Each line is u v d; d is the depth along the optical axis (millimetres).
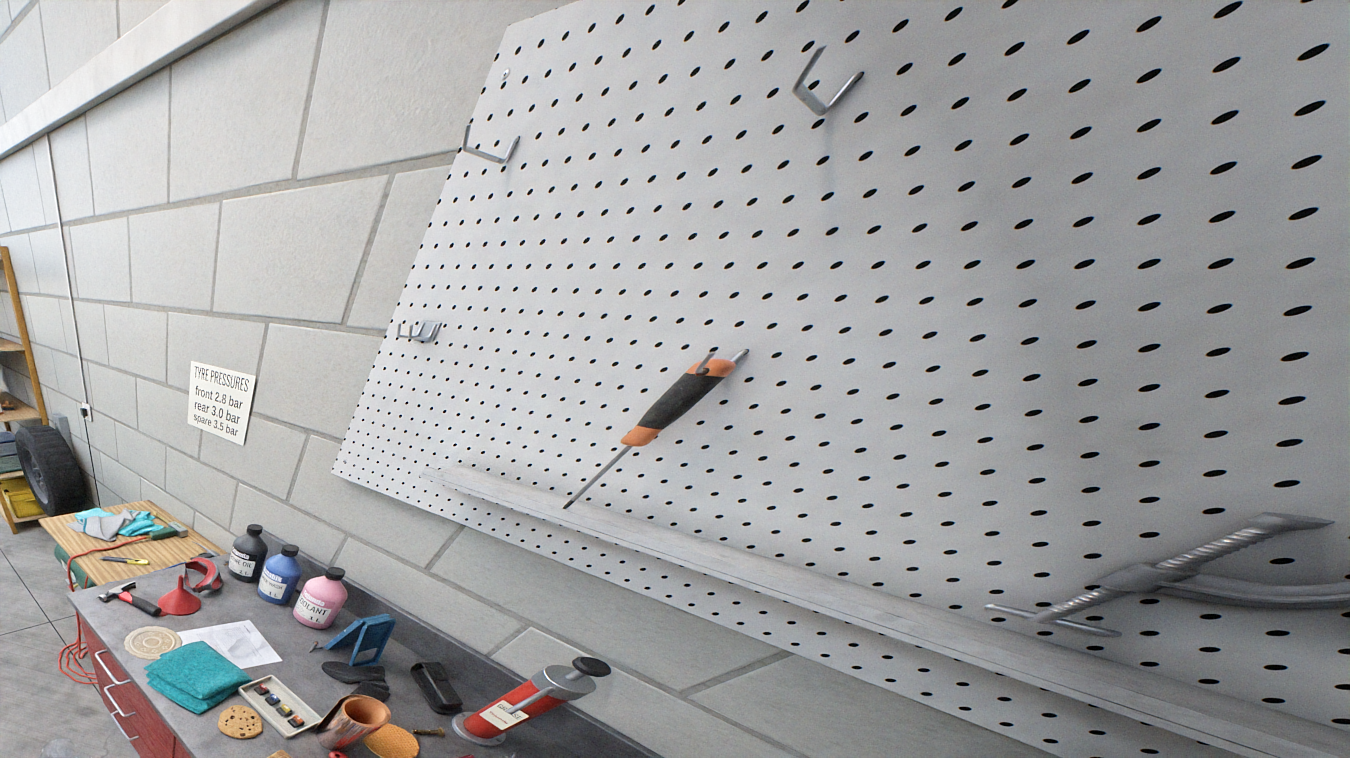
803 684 508
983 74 293
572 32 420
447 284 597
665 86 393
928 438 367
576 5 412
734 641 540
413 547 862
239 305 944
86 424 2021
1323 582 281
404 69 548
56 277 1591
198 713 805
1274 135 244
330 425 891
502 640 797
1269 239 255
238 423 1120
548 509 544
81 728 1729
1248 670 310
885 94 321
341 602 931
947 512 375
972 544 373
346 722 667
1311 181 243
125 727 1496
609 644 656
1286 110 240
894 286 350
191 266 1010
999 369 332
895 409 373
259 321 921
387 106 579
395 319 673
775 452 435
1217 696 317
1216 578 297
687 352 452
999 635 370
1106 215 284
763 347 413
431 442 715
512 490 611
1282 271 256
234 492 1286
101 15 893
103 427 1873
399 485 799
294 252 783
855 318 369
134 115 943
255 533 1052
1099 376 306
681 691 610
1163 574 307
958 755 441
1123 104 268
